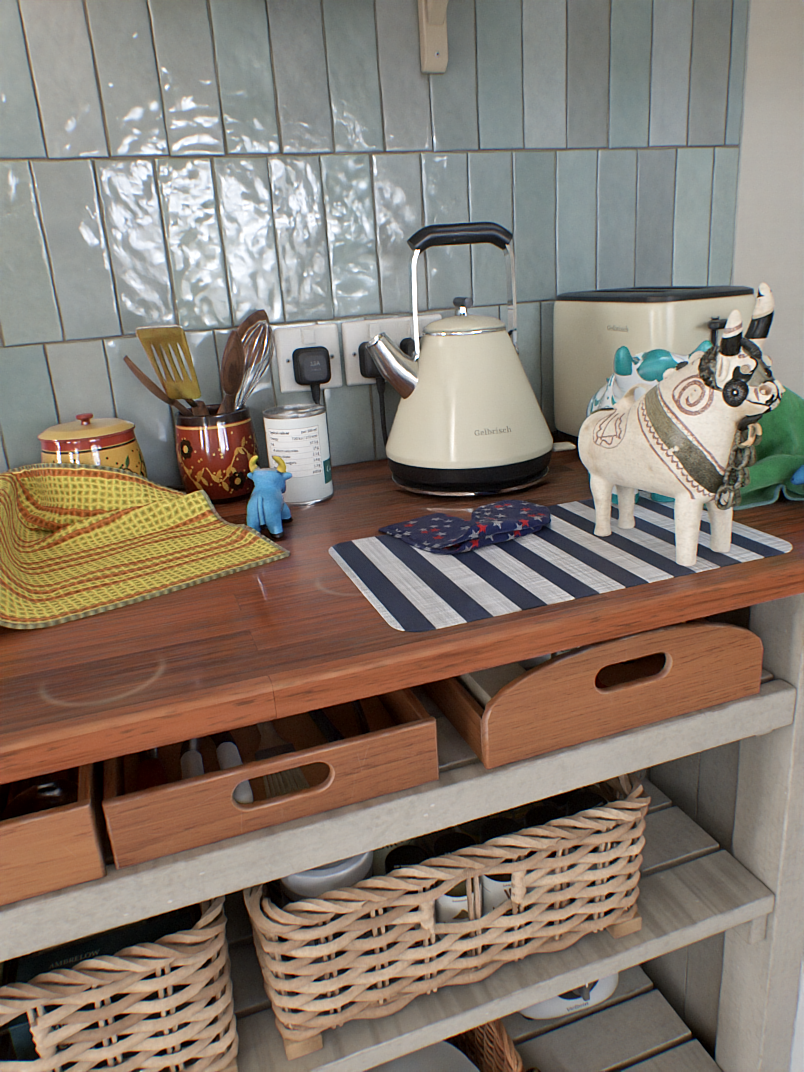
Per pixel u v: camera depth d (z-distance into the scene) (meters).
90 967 0.588
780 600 0.747
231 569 0.750
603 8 1.082
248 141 0.977
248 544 0.814
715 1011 1.013
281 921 0.630
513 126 1.084
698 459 0.658
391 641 0.591
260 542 0.812
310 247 1.037
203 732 0.531
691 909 0.808
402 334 1.102
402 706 0.682
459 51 1.032
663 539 0.759
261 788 0.636
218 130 0.962
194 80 0.940
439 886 0.678
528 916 0.721
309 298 1.054
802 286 1.330
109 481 0.895
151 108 0.932
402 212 1.065
